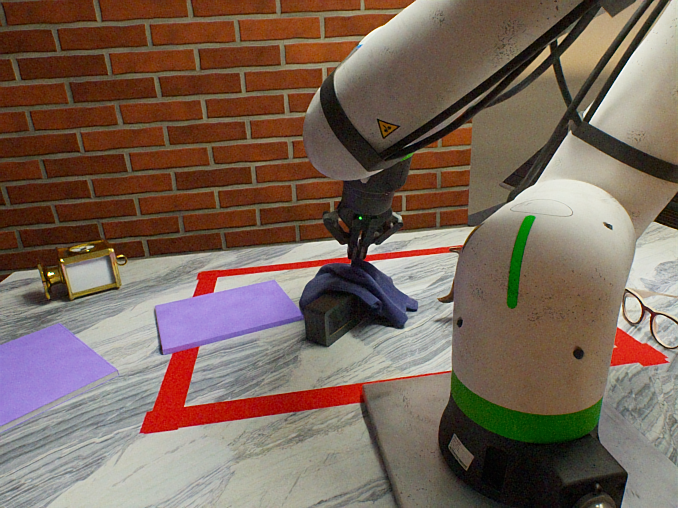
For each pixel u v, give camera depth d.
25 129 1.192
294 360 0.671
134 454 0.513
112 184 1.271
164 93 1.214
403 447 0.478
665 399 0.548
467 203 1.449
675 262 0.921
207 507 0.443
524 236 0.346
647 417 0.522
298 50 1.228
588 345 0.355
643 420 0.518
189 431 0.543
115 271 0.929
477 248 0.373
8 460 0.514
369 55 0.385
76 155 1.232
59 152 1.223
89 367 0.664
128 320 0.817
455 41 0.341
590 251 0.341
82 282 0.909
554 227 0.346
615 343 0.664
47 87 1.168
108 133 1.226
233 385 0.622
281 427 0.541
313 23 1.211
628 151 0.436
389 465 0.457
